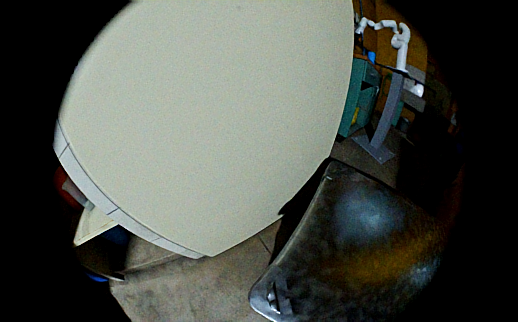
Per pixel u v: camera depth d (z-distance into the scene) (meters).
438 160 0.708
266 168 0.250
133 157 0.097
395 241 0.136
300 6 0.077
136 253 0.308
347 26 0.122
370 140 1.051
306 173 0.389
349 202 0.236
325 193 0.262
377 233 0.166
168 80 0.082
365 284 0.100
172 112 0.104
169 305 0.212
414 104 0.921
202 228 0.248
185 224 0.208
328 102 0.242
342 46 0.158
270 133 0.202
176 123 0.113
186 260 0.403
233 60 0.105
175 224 0.192
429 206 0.287
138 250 0.323
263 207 0.352
